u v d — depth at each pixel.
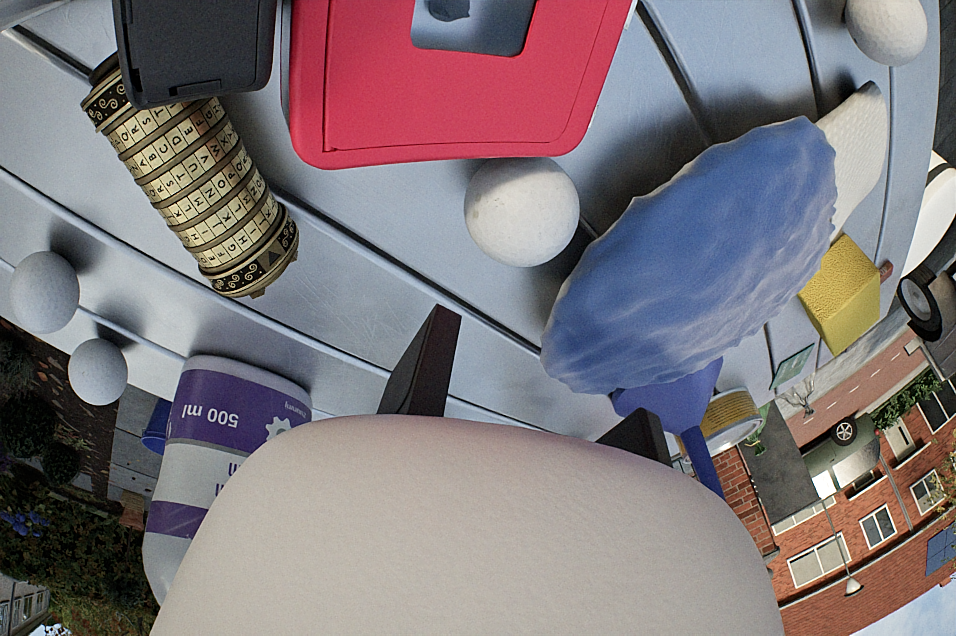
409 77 0.076
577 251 0.190
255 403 0.205
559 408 0.319
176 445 0.165
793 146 0.117
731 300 0.164
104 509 3.422
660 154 0.153
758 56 0.118
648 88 0.130
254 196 0.116
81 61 0.083
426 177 0.151
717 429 0.353
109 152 0.112
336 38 0.062
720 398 0.369
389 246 0.173
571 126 0.107
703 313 0.161
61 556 2.477
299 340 0.212
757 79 0.126
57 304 0.124
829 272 0.214
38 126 0.091
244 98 0.114
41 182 0.108
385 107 0.078
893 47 0.075
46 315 0.119
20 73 0.073
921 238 0.432
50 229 0.126
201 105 0.090
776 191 0.126
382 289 0.192
